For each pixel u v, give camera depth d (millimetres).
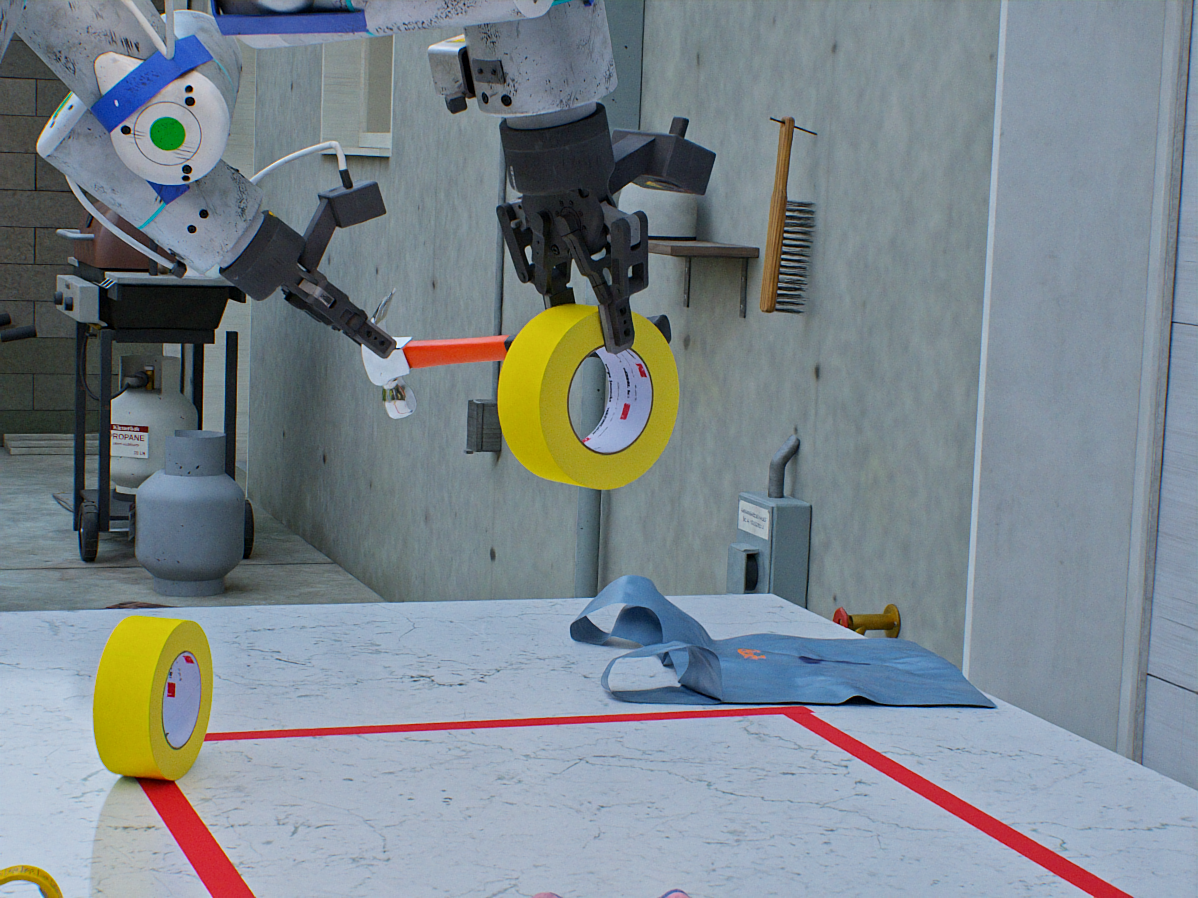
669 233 4460
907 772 2069
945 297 3623
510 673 2404
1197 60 3458
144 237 7233
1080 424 3528
